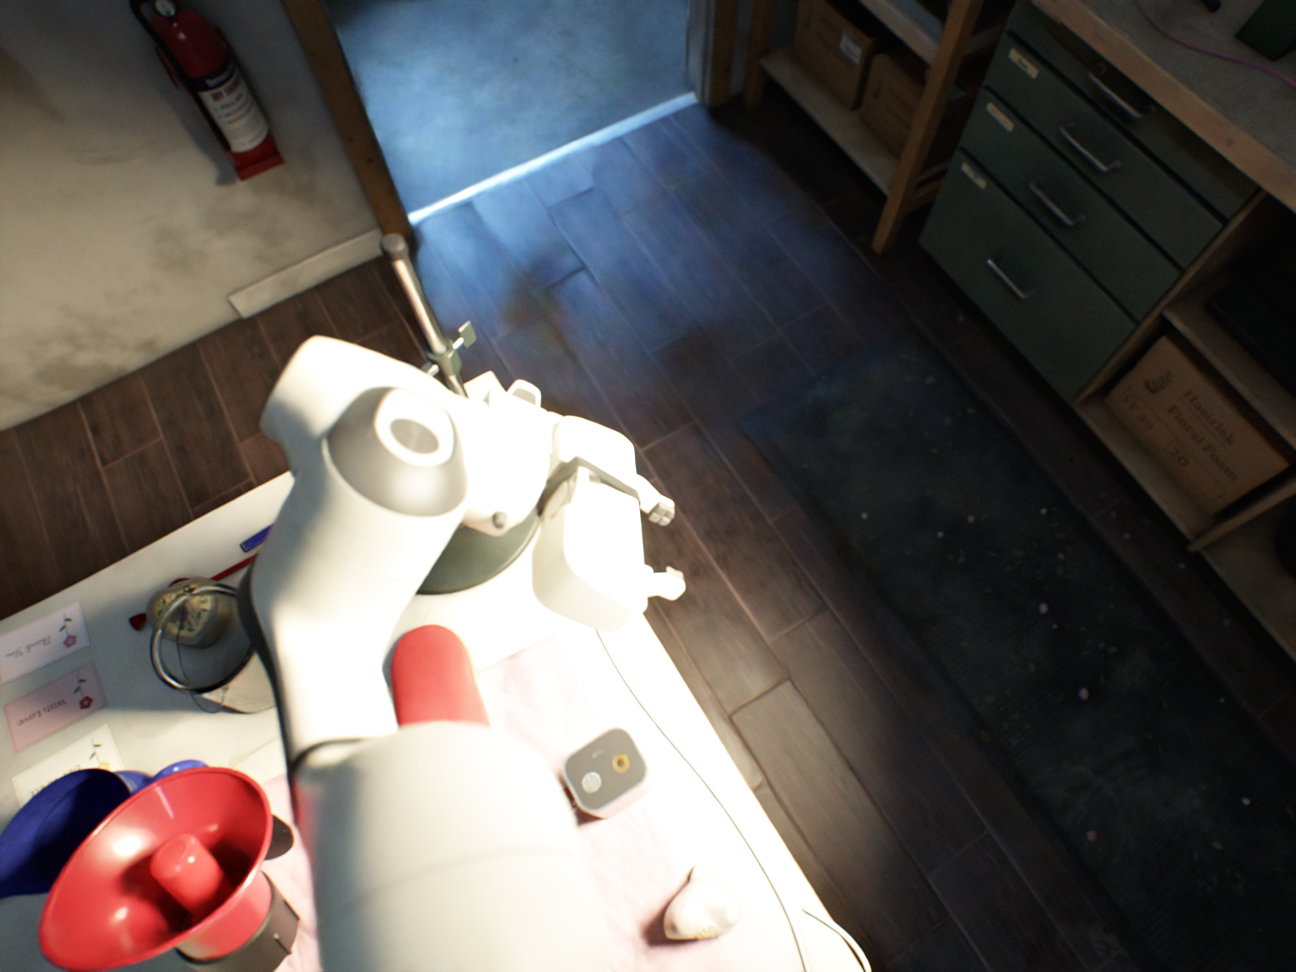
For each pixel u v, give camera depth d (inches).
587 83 96.16
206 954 25.29
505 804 12.02
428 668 31.98
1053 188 62.28
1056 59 55.93
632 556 23.45
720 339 81.45
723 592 70.63
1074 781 64.41
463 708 30.85
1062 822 63.12
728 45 87.54
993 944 59.65
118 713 32.16
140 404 77.52
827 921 29.44
